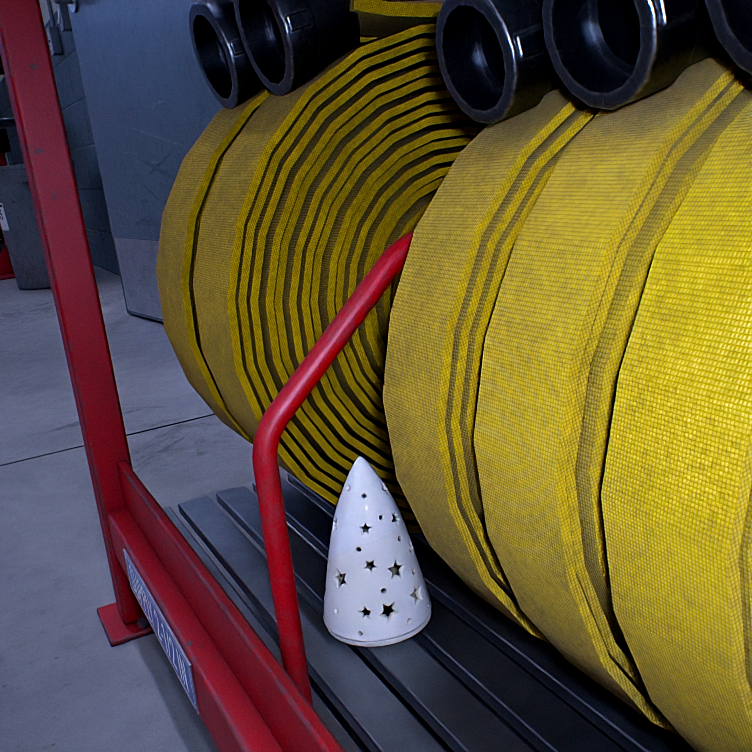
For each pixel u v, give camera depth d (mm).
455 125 797
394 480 795
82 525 1278
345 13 695
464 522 492
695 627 329
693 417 314
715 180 340
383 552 649
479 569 502
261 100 809
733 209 325
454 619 680
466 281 462
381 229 736
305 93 685
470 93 500
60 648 955
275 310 711
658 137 381
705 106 385
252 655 554
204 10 795
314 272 719
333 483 763
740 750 343
